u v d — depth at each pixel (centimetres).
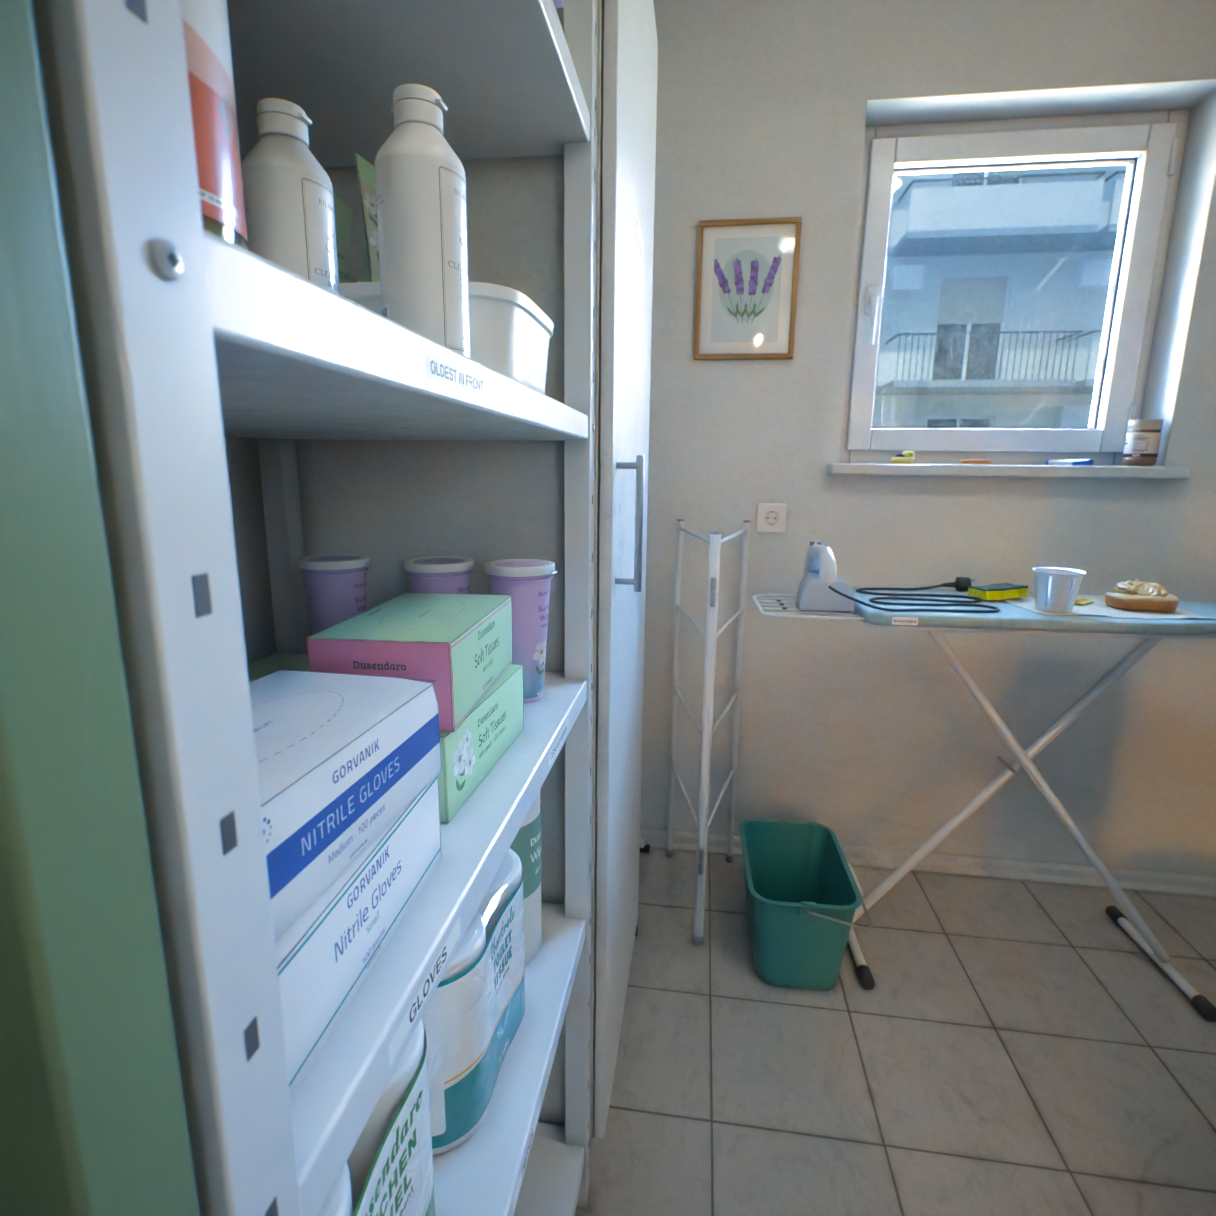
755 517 186.7
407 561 78.9
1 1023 15.2
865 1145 116.9
